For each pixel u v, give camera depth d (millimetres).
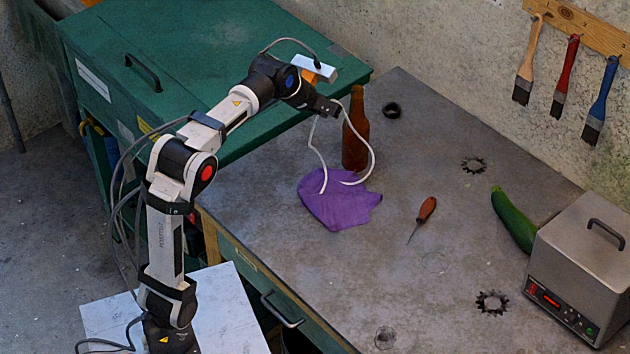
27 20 2639
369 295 1722
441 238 1821
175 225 1408
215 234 1982
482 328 1663
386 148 2011
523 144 2008
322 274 1760
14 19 3005
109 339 1634
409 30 2128
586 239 1571
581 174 1907
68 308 2786
